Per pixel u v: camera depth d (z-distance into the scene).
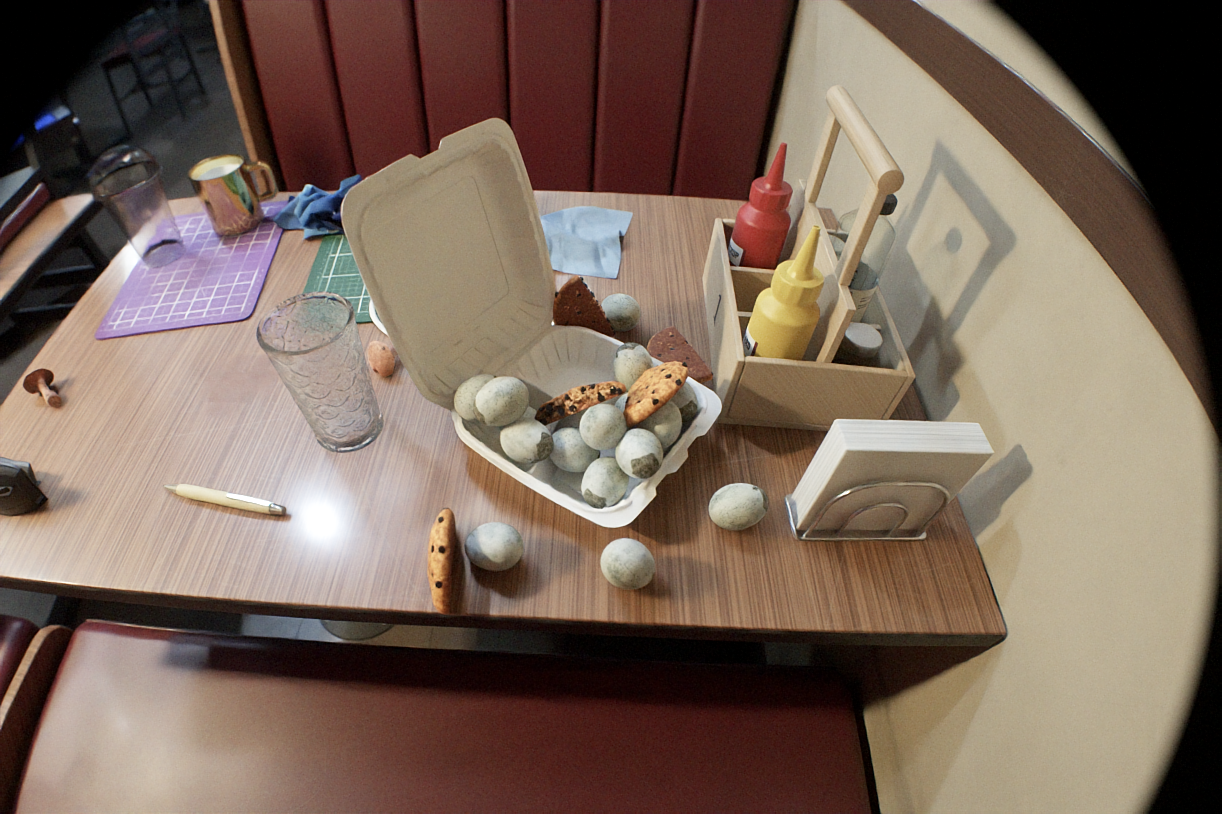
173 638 0.734
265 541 0.503
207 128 2.823
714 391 0.609
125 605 1.260
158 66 2.345
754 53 1.006
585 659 0.738
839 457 0.427
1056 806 0.379
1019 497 0.457
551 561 0.495
